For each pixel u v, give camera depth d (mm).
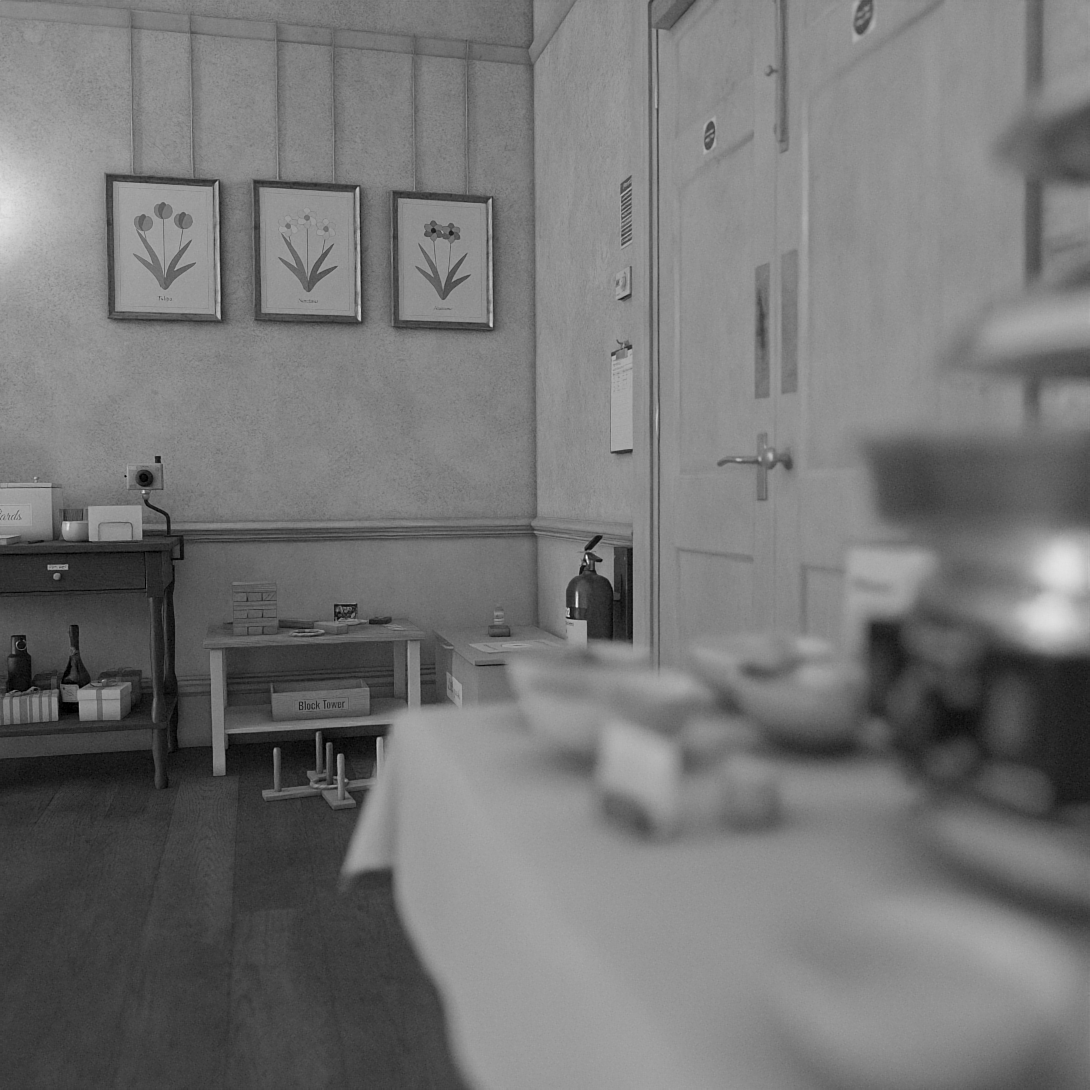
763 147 2364
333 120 4020
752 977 452
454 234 4154
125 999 1981
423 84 4111
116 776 3570
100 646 3913
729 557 2610
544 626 4243
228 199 3947
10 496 3528
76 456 3857
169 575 3719
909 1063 324
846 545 2071
